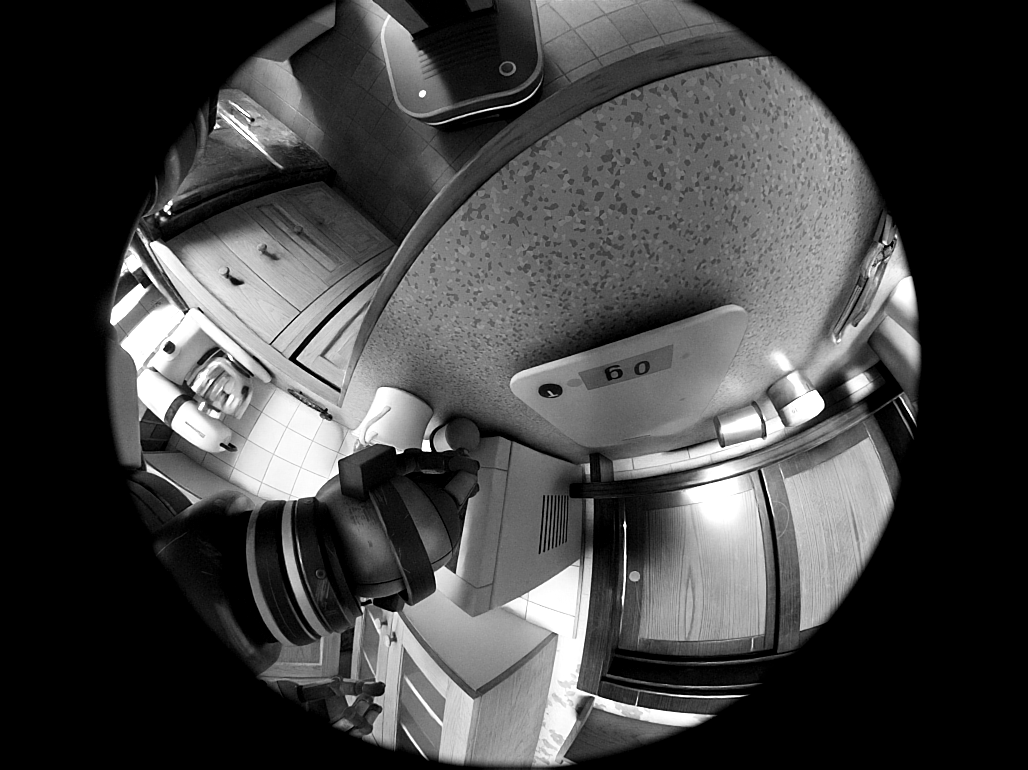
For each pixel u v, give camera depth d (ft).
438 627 0.582
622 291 0.267
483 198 0.186
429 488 0.275
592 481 1.045
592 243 0.217
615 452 1.168
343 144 1.113
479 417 0.795
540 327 0.356
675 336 0.250
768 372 0.323
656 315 0.288
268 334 0.878
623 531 1.152
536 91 0.721
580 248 0.226
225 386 0.538
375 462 0.215
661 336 0.256
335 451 2.180
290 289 1.084
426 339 0.421
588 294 0.284
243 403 0.723
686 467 1.005
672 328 0.243
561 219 0.198
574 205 0.181
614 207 0.171
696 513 0.896
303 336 1.175
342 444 2.317
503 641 0.537
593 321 0.326
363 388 0.758
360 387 0.756
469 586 0.421
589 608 0.682
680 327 0.235
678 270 0.212
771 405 0.492
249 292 0.710
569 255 0.237
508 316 0.344
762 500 0.531
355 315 1.705
